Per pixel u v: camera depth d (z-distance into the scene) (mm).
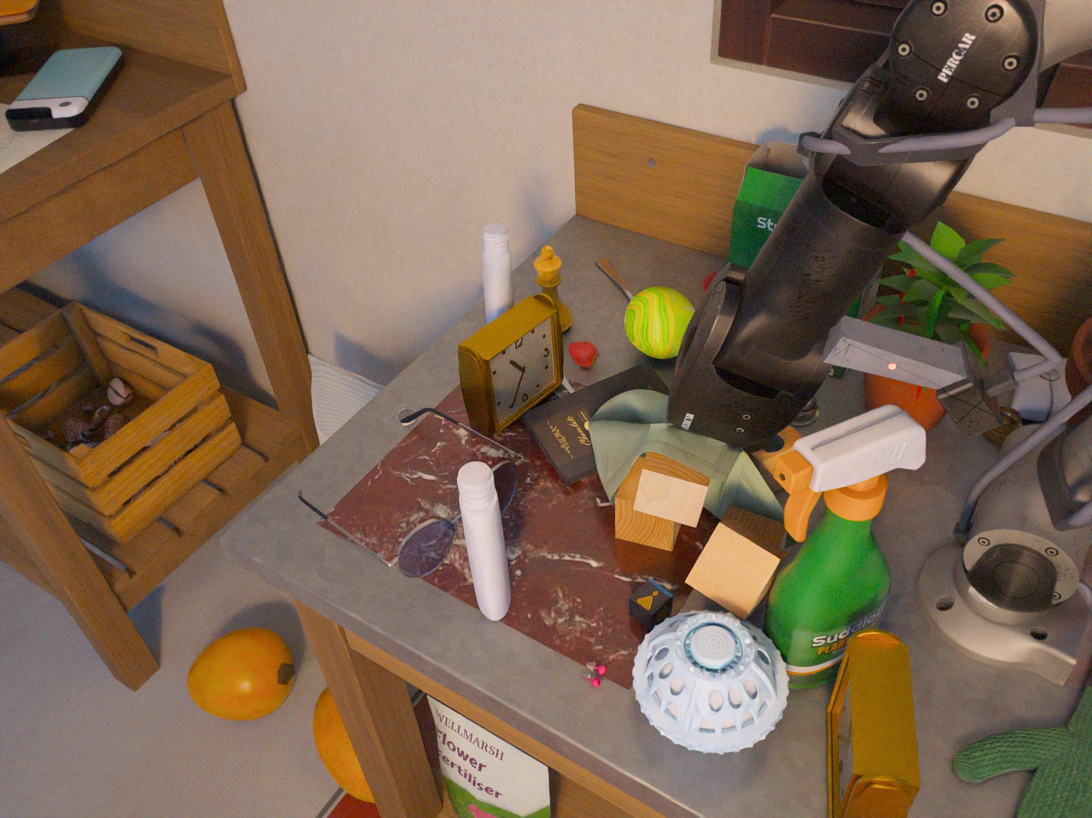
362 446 843
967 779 590
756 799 594
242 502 1660
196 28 1283
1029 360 839
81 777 1478
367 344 1568
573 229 1082
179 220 1660
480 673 670
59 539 1344
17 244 1201
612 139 1012
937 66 442
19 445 1239
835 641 608
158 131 1232
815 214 529
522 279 1016
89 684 1598
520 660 676
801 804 591
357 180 1322
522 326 802
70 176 1150
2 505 1272
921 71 448
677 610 698
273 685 1471
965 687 642
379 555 701
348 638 852
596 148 1031
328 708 1413
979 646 651
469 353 776
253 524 783
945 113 457
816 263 540
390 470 817
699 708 573
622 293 988
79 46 1402
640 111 995
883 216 527
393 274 1410
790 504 533
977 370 585
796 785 600
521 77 1055
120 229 1802
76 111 1189
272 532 775
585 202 1087
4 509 1280
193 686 1482
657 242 1053
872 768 509
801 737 623
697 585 632
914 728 525
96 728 1538
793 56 884
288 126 1334
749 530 664
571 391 876
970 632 656
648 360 908
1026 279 854
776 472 509
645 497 690
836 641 608
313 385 1429
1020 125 446
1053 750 597
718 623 601
